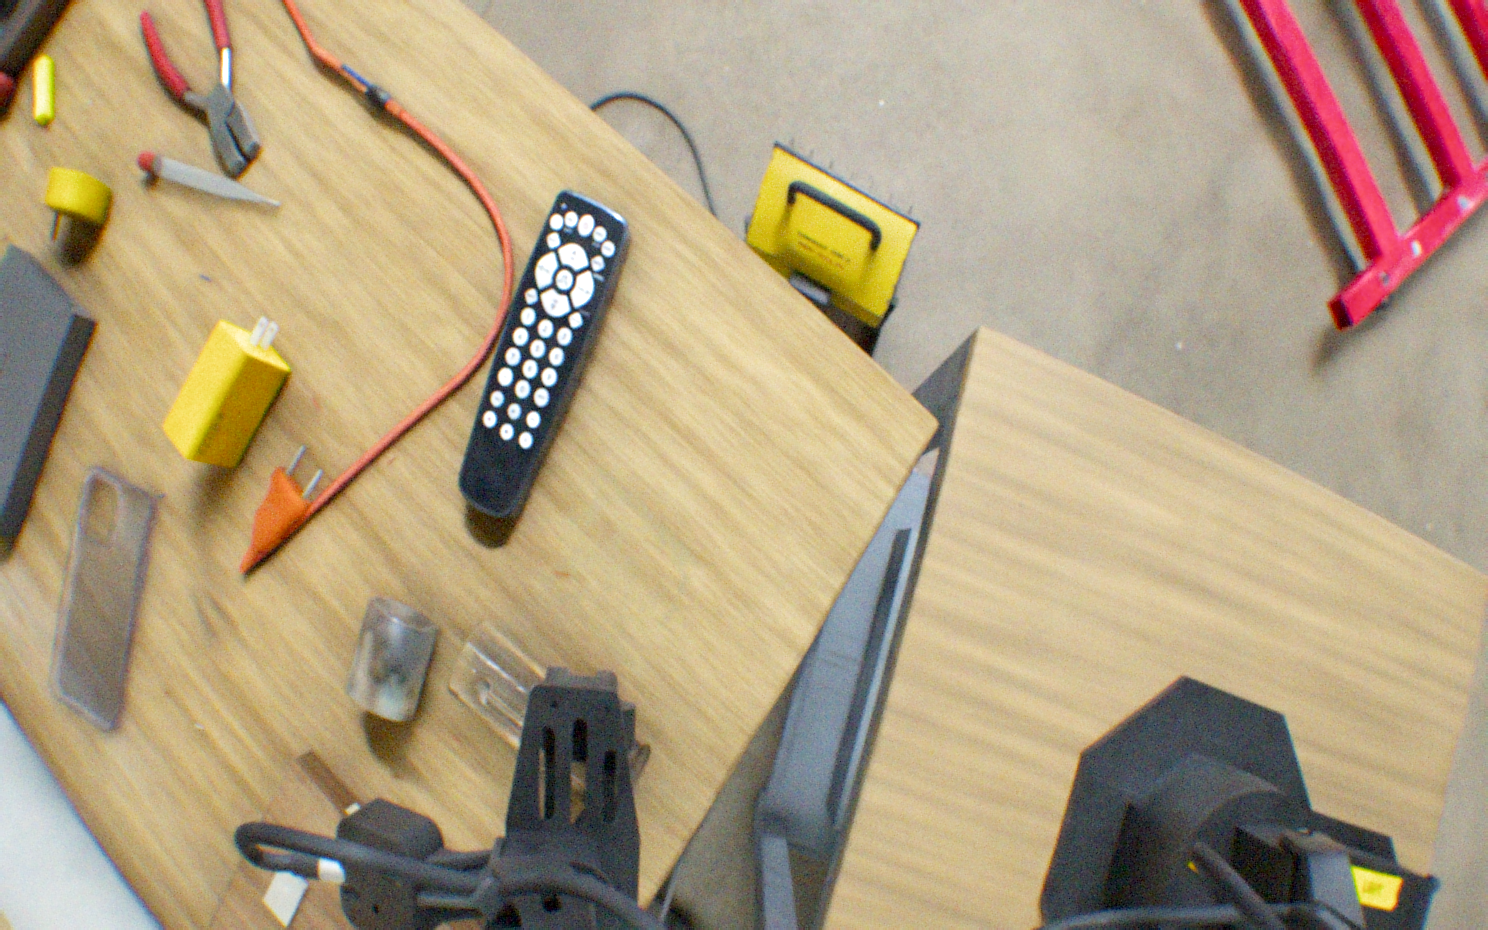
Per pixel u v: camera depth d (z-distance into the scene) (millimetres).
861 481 523
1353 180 1221
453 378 523
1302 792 506
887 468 523
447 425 525
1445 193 1241
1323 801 514
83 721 513
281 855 347
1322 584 523
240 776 512
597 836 386
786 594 519
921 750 518
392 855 289
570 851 370
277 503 508
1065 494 528
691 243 532
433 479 523
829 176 1092
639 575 520
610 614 518
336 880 349
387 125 538
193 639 517
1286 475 528
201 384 466
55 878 453
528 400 504
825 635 1160
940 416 639
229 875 507
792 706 1168
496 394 502
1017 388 532
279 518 508
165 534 521
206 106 529
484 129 537
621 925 392
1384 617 522
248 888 478
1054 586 524
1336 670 520
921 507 1170
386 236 533
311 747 513
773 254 1136
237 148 532
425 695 515
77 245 535
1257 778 479
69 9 548
